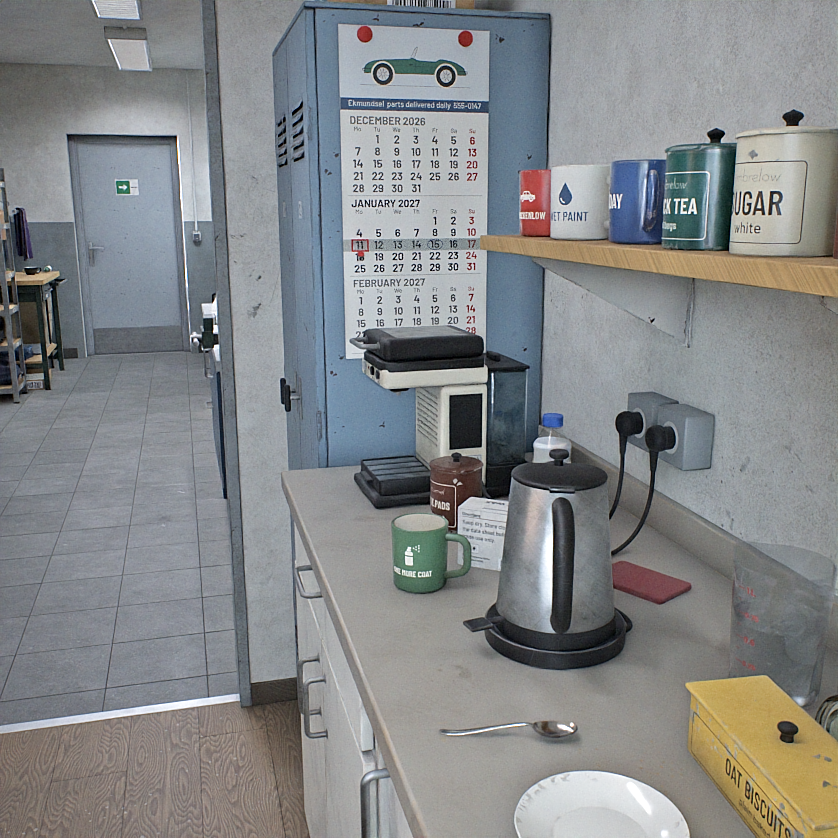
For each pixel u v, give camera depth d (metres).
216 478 4.871
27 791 2.260
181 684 2.765
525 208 1.293
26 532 4.068
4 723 2.559
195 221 8.795
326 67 1.719
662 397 1.456
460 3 1.937
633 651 1.087
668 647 1.097
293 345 2.193
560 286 1.856
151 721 2.567
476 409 1.608
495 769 0.860
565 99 1.776
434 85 1.774
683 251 0.869
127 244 8.803
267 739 2.478
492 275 1.895
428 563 1.238
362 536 1.470
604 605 1.066
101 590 3.448
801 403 1.148
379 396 1.891
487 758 0.877
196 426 6.033
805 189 0.744
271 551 2.562
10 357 6.678
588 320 1.738
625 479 1.582
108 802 2.218
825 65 1.068
